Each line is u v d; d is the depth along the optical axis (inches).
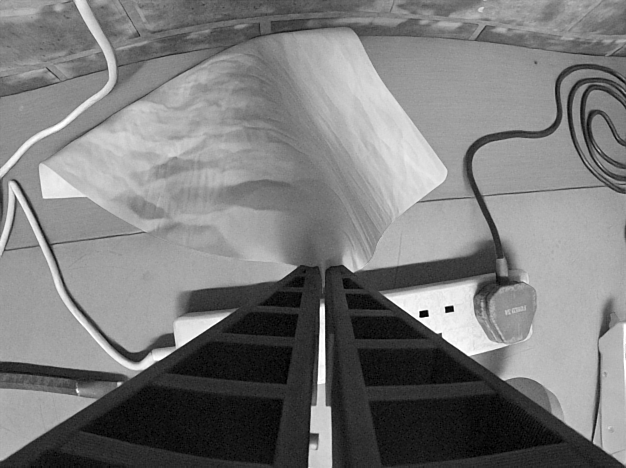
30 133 12.07
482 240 12.65
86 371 11.29
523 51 13.79
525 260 12.69
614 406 11.16
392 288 12.28
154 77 12.60
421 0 11.21
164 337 11.65
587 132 13.35
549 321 12.51
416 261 12.42
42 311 11.39
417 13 12.02
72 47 10.73
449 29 13.04
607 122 13.66
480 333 11.07
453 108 13.16
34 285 11.47
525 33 13.04
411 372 2.14
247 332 2.65
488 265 12.57
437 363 2.10
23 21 8.99
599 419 11.81
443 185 12.79
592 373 12.40
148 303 11.73
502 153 13.10
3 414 10.82
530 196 12.98
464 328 11.05
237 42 13.08
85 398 11.16
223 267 12.02
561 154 13.33
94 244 11.81
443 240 12.56
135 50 12.15
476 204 12.78
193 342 2.06
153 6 9.94
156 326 11.67
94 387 10.83
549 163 13.23
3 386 10.48
